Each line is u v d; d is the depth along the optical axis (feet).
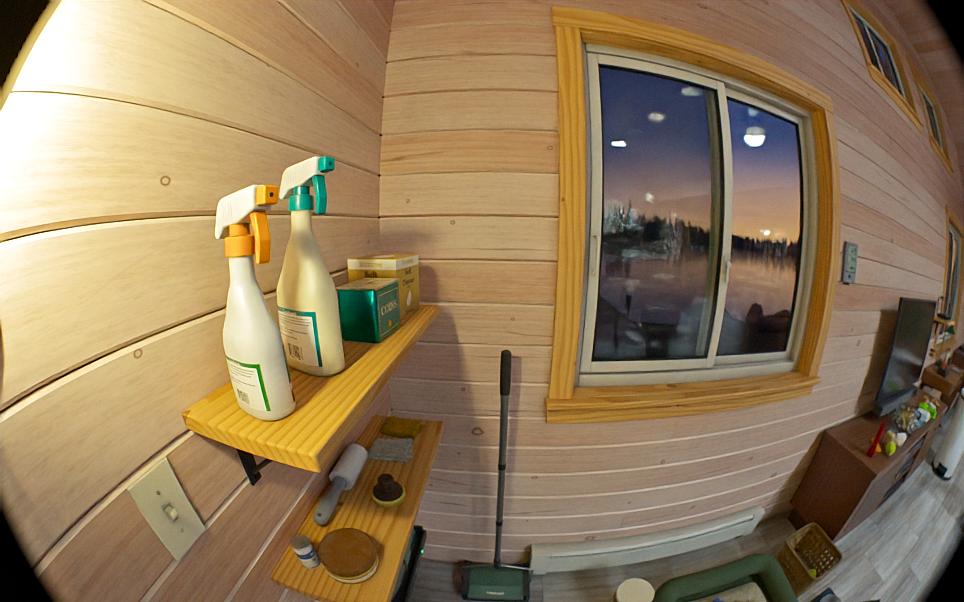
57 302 0.305
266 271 1.384
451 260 2.953
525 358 3.098
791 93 2.255
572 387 3.085
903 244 2.374
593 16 2.289
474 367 3.145
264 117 1.187
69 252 0.344
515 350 3.086
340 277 2.200
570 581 3.464
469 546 3.756
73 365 0.355
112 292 0.530
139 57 0.395
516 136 2.674
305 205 1.159
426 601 3.134
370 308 1.621
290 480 1.452
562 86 2.497
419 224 2.884
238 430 0.796
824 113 2.196
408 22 2.443
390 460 2.187
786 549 2.423
